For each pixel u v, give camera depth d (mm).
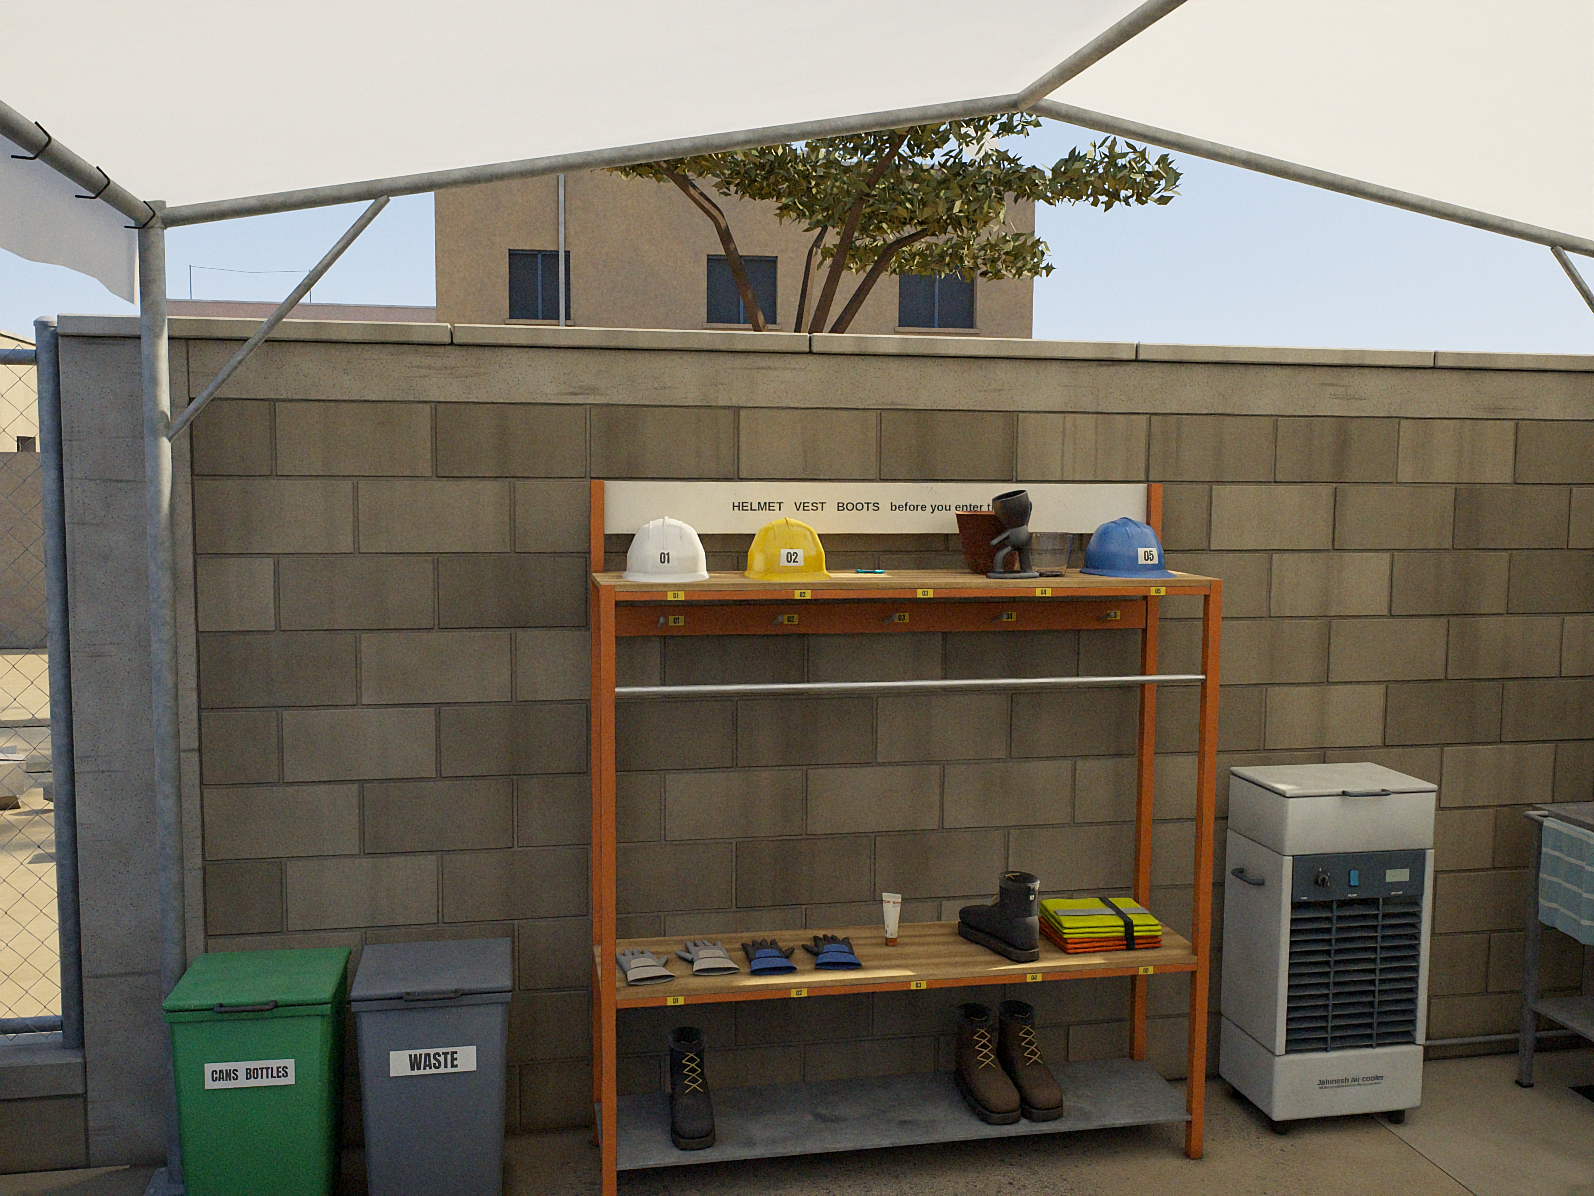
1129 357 4101
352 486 3742
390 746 3818
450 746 3848
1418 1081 4052
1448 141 3611
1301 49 3176
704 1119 3652
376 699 3801
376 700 3801
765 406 3933
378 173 3587
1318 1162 3856
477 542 3815
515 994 3949
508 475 3814
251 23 2134
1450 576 4388
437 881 3878
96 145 2829
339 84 2538
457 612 3821
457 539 3805
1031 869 4207
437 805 3856
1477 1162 3863
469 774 3865
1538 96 3113
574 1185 3700
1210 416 4193
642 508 3808
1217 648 3745
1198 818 3801
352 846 3823
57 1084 3726
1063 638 4163
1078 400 4105
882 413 3998
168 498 3526
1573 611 4486
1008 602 4013
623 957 3704
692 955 3734
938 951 3835
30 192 2736
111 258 3314
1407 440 4321
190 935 3761
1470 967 4528
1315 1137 4000
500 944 3729
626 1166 3562
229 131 2861
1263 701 4311
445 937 3891
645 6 2293
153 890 3733
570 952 3964
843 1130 3757
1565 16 2689
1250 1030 4091
